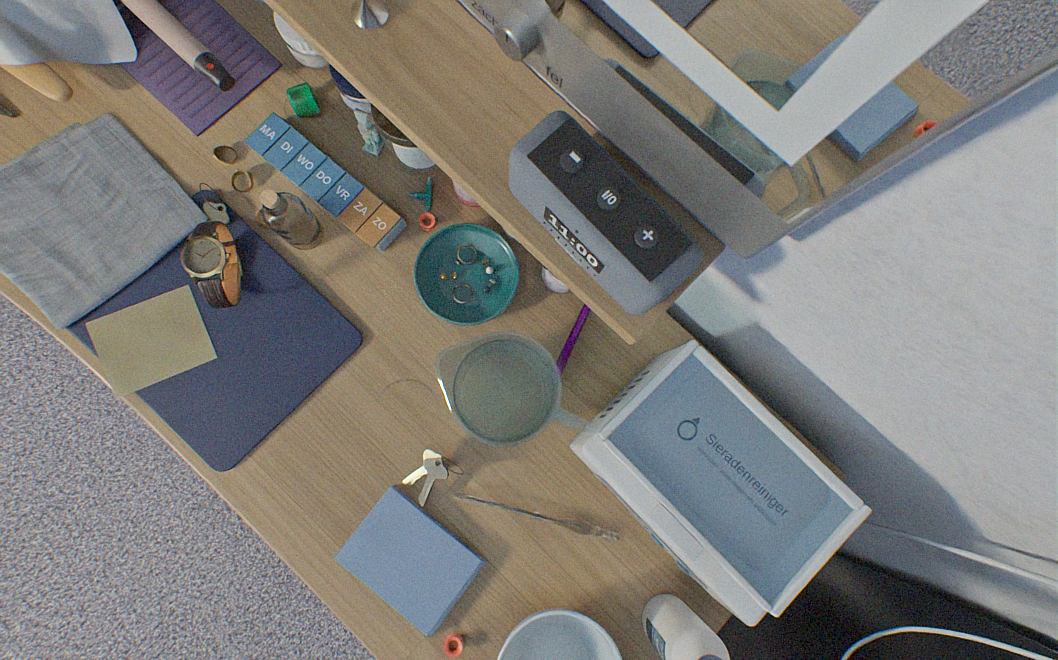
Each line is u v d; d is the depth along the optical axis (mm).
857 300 402
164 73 646
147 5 612
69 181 622
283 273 616
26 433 1307
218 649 1254
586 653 569
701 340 669
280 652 1257
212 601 1267
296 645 1260
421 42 484
